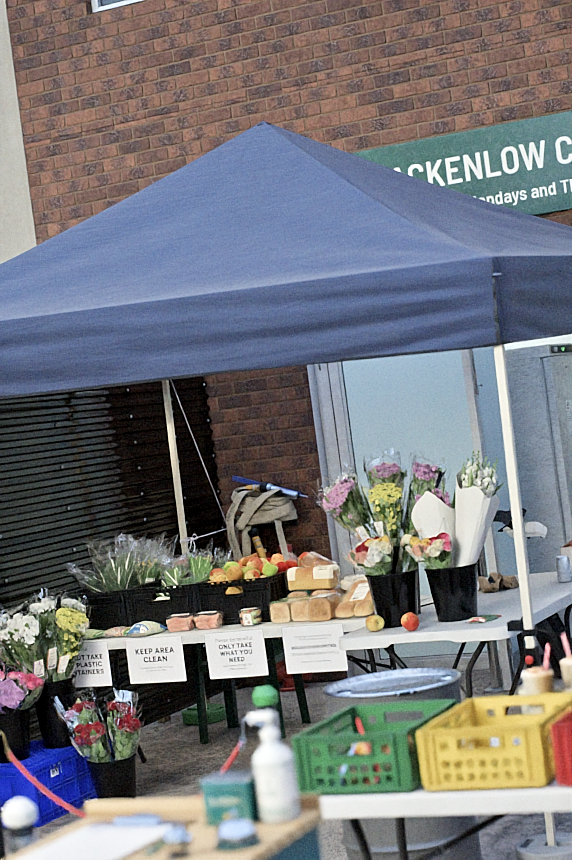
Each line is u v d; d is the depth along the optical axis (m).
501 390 6.071
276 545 11.122
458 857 5.834
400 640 7.161
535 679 4.494
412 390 10.813
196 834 3.297
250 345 6.427
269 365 6.395
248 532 10.778
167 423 10.062
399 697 5.784
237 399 11.172
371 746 4.252
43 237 11.683
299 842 3.286
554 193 10.243
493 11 10.354
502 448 10.343
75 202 11.570
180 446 11.353
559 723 4.067
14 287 7.349
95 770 8.021
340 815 4.276
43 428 9.505
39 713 8.236
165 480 10.622
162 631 8.396
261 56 10.975
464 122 10.465
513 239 7.552
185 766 8.851
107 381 6.701
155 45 11.259
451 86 10.484
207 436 11.205
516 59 10.322
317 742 4.306
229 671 8.112
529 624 6.108
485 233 7.322
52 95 11.586
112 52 11.387
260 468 11.135
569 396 10.942
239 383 11.161
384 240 6.556
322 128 10.839
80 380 6.756
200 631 8.191
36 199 11.688
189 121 11.193
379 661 10.986
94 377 6.726
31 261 7.530
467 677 7.213
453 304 6.087
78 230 7.656
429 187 8.158
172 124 11.243
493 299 6.032
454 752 4.172
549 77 10.242
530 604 6.109
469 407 9.795
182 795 8.152
